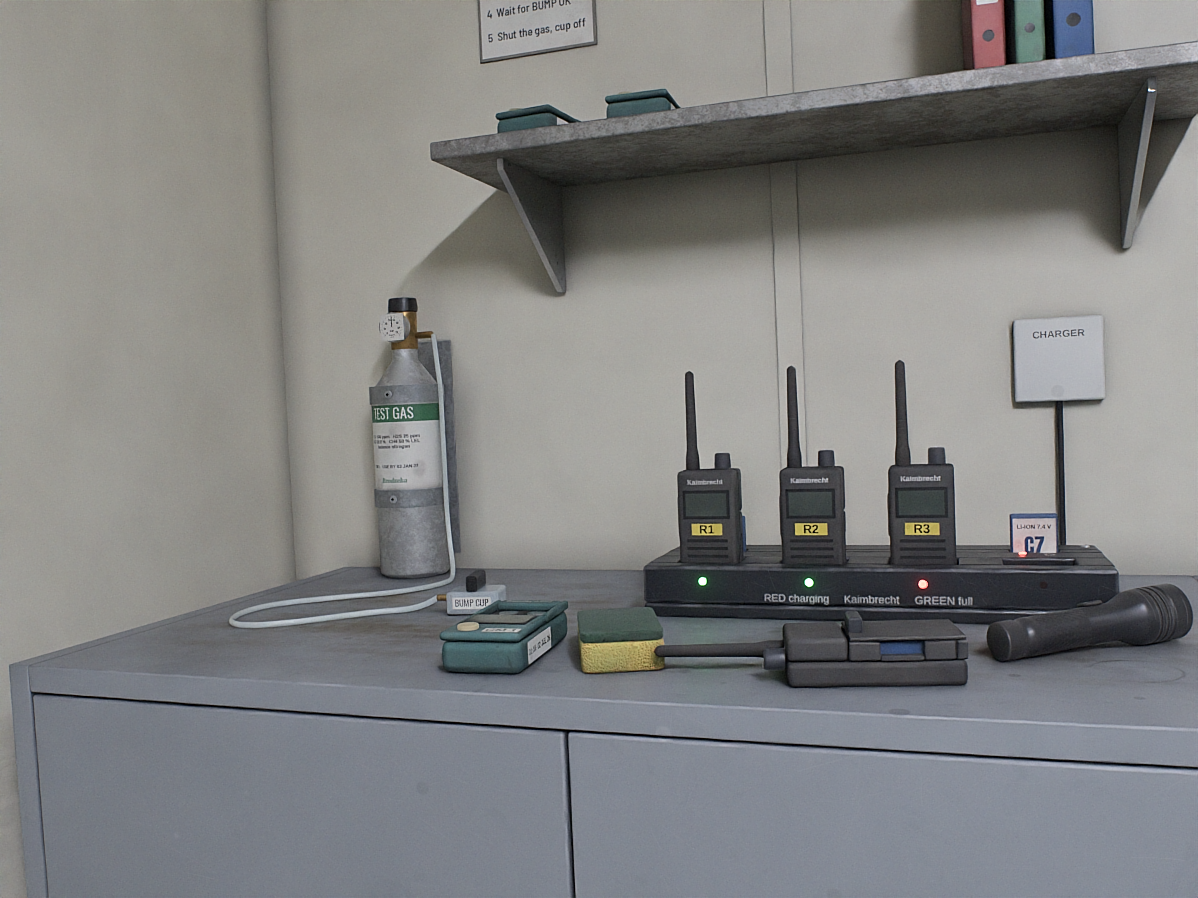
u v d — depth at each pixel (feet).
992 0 3.198
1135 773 2.052
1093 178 3.643
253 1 4.619
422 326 4.534
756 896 2.319
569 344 4.317
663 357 4.189
